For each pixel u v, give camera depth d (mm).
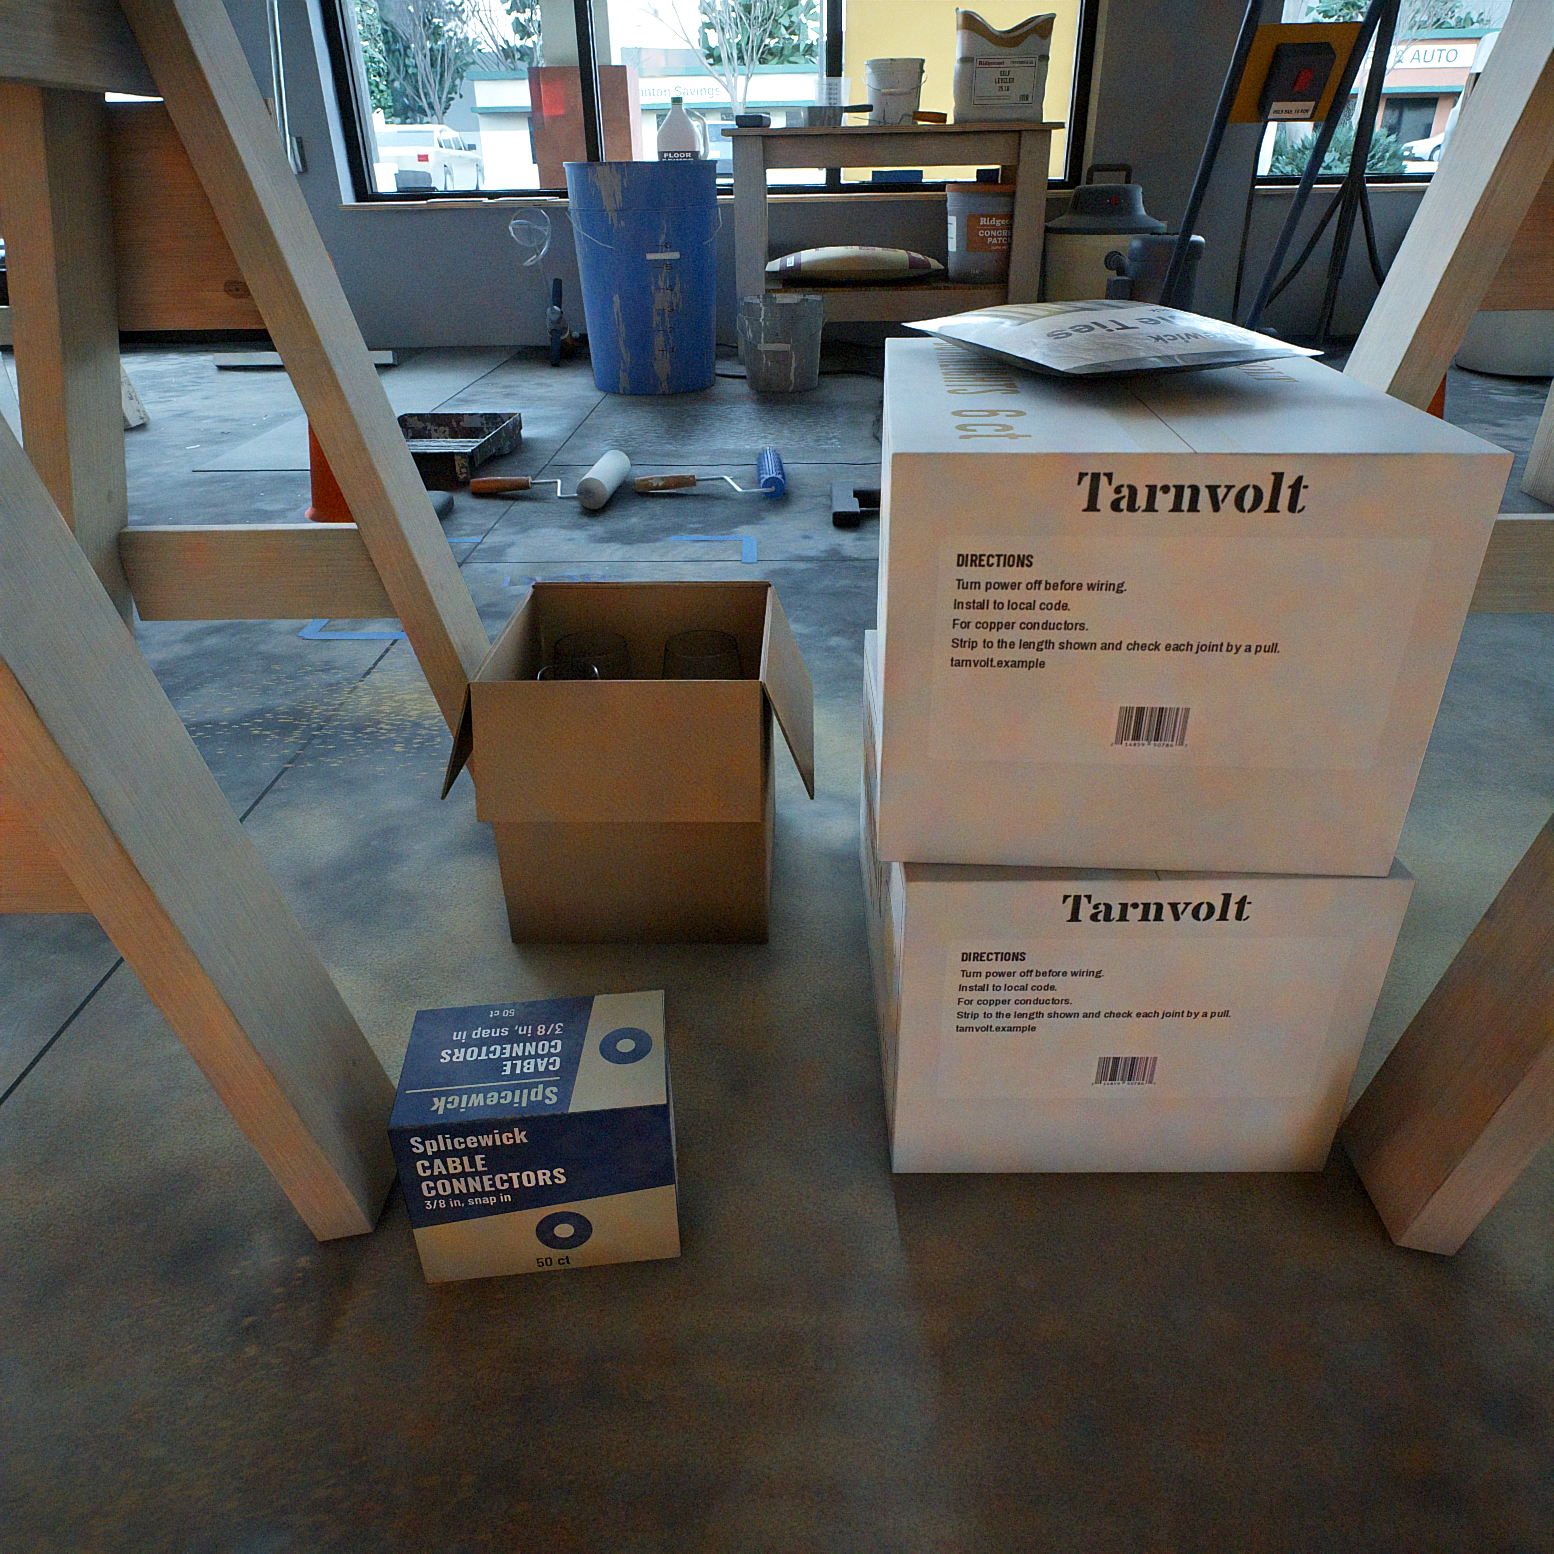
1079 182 3874
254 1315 647
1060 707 579
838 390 3178
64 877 643
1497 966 632
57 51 730
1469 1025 643
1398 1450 569
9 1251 688
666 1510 550
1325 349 3674
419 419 2652
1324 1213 696
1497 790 1148
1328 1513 543
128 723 572
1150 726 581
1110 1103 696
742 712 827
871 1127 764
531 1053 650
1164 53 3572
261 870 654
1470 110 853
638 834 894
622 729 832
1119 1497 551
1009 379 687
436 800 1167
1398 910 623
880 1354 619
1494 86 829
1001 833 619
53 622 536
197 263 942
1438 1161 644
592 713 831
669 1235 666
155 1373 617
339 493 1959
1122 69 3596
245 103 851
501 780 841
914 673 577
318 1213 677
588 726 833
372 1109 713
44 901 652
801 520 2045
